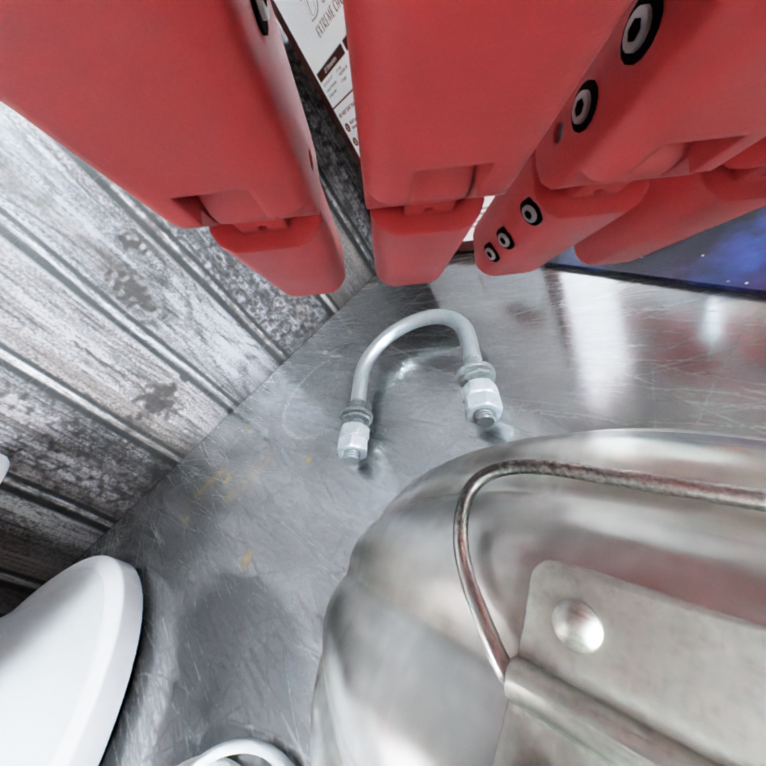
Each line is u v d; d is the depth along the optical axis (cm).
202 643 20.0
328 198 42.3
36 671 20.1
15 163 28.0
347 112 32.9
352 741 5.6
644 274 20.6
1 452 32.4
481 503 6.8
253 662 17.5
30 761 17.0
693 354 16.2
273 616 18.7
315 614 17.5
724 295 17.3
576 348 20.0
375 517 19.5
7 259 29.1
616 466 6.1
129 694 20.4
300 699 15.1
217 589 22.3
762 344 14.9
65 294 31.7
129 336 35.1
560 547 5.1
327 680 7.1
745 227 19.0
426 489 9.1
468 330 23.4
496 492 7.2
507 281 28.4
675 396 15.3
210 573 23.7
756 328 15.4
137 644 22.0
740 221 19.4
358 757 5.4
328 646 7.5
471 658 5.0
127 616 22.7
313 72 32.2
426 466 20.0
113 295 33.5
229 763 14.5
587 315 21.3
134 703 19.7
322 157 40.6
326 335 41.0
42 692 19.3
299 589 19.0
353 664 6.3
